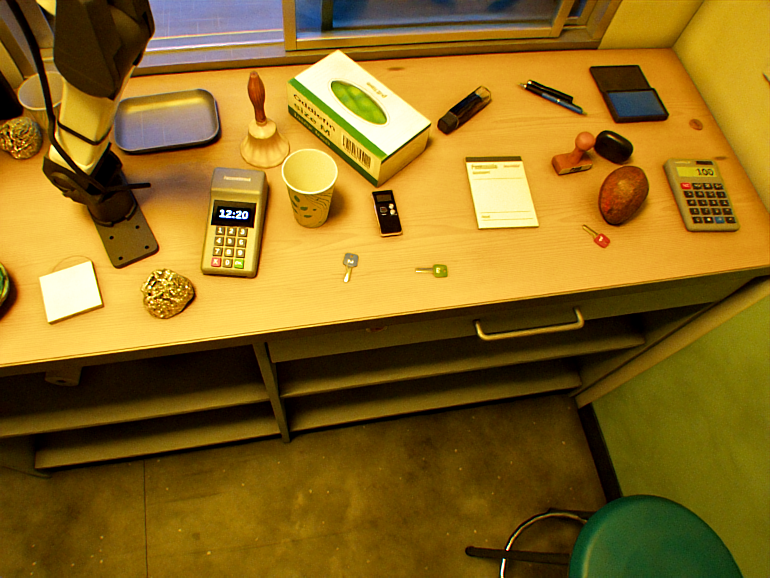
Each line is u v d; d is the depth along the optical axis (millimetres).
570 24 1089
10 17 855
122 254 800
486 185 916
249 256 799
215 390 1184
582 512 1351
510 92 1026
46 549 1429
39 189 850
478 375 1629
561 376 1649
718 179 952
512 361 1270
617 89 1032
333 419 1536
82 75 513
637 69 1082
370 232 864
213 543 1475
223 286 802
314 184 848
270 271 819
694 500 1228
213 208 814
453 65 1045
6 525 1446
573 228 899
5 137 852
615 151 939
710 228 909
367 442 1628
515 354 1279
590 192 935
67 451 1439
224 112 948
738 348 1056
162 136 911
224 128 932
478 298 827
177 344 757
